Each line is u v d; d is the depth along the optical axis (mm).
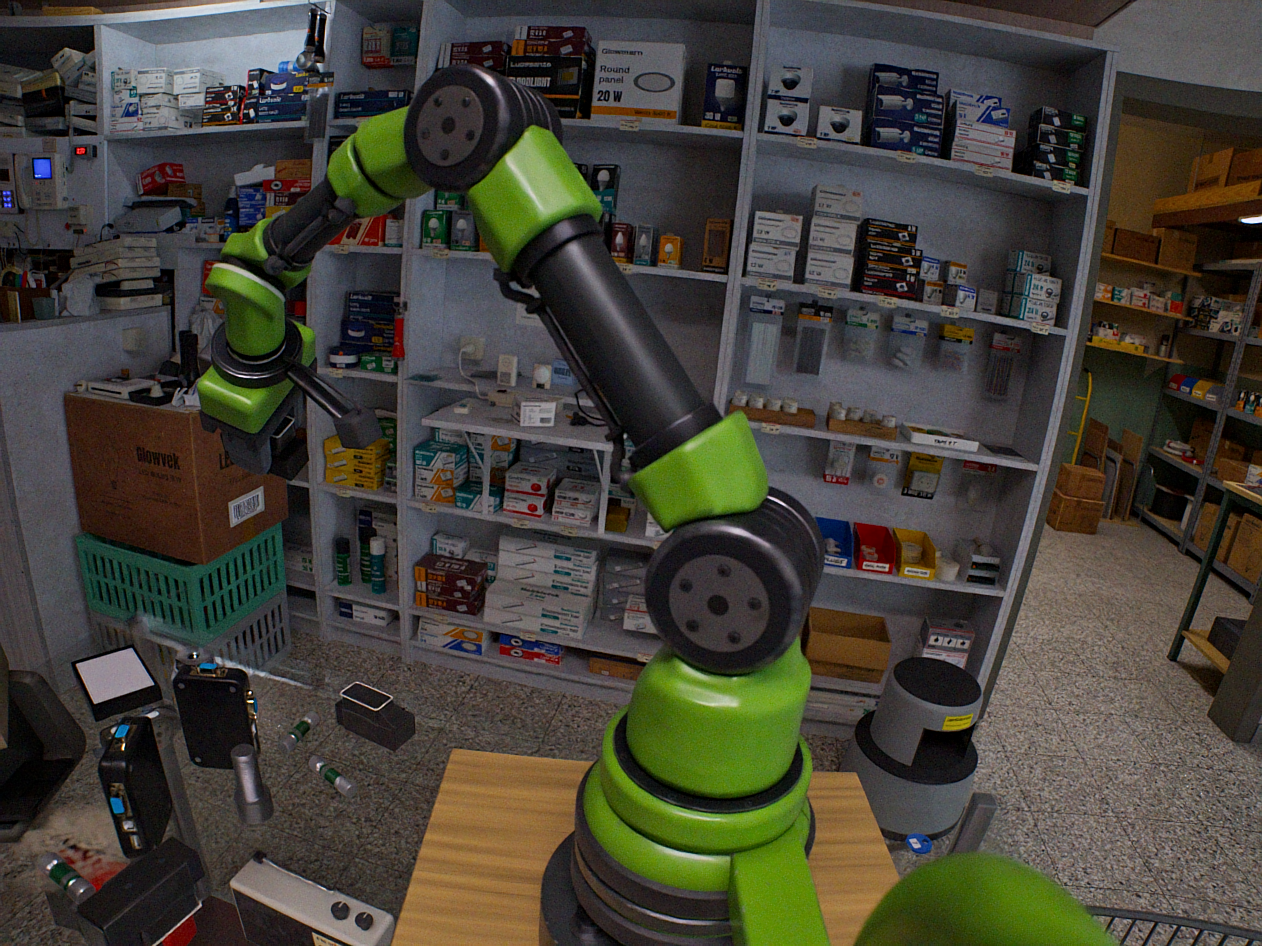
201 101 1966
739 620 312
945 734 1849
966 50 1724
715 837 326
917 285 1917
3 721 397
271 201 2020
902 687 1740
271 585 2161
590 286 325
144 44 2103
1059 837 1715
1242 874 1570
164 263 2119
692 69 1910
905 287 1785
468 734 2037
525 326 2209
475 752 595
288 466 560
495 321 2221
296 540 2590
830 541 2132
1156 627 3051
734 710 320
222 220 2145
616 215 2068
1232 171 3538
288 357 477
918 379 2039
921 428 1989
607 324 325
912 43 1764
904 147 1688
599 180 1928
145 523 1801
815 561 336
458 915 425
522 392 2018
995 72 1753
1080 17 1630
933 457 1998
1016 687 2505
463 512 2155
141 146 2205
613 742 375
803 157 1897
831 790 584
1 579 1721
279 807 1618
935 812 1687
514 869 472
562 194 321
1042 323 1709
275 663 2214
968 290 1756
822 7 1621
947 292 1872
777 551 302
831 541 2132
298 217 387
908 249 1763
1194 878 1552
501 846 493
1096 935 99
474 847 488
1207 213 3705
